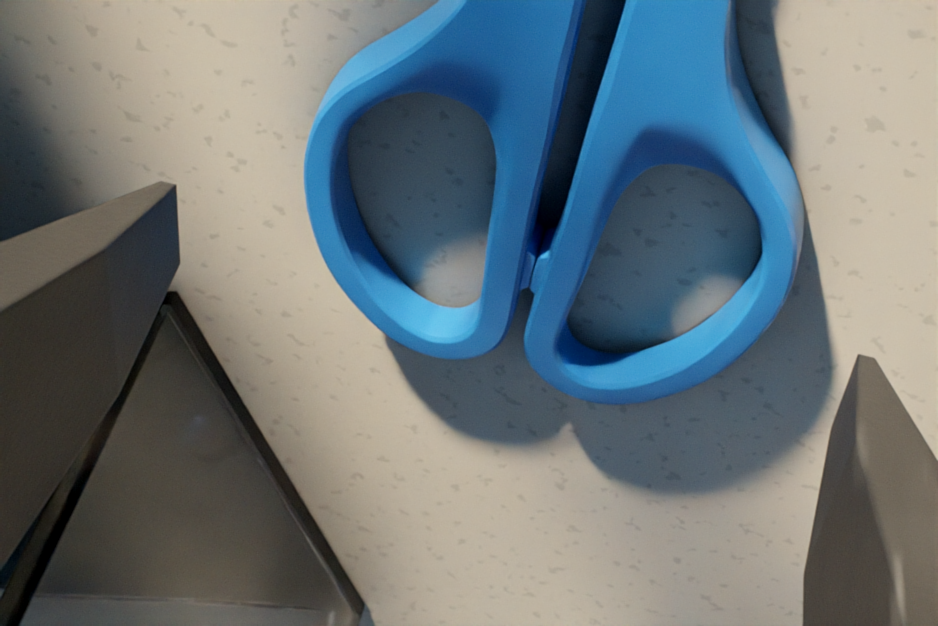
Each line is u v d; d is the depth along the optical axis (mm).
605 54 175
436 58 172
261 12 182
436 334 209
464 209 198
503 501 243
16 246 138
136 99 197
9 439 136
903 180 179
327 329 222
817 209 185
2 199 217
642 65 166
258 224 209
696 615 254
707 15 159
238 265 216
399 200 200
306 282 216
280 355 229
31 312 132
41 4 189
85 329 142
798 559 237
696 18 160
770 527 232
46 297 134
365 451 242
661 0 159
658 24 162
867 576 123
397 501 250
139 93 196
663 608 255
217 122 197
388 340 221
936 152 175
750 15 167
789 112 175
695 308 202
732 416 216
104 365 148
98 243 141
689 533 238
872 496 125
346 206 197
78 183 211
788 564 238
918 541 121
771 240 180
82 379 145
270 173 202
